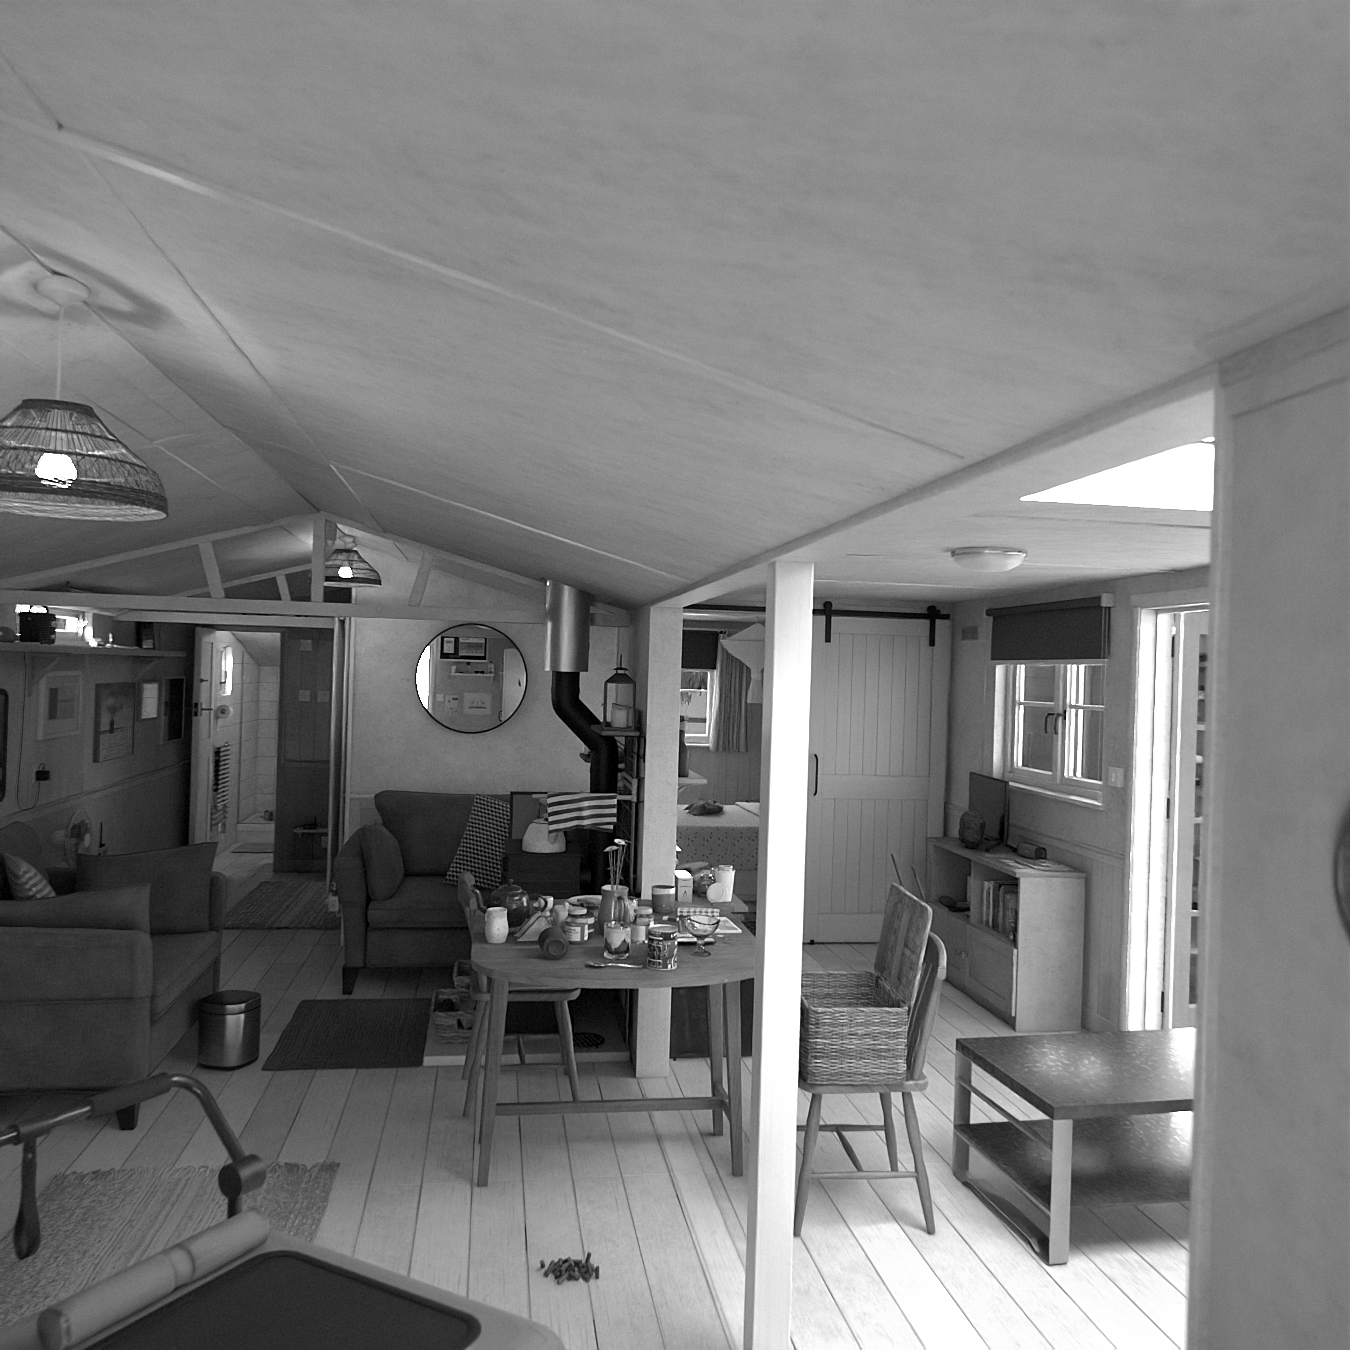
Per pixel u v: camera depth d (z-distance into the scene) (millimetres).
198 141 1220
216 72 1041
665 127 890
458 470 2845
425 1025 5115
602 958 3455
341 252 1440
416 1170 3662
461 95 941
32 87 1215
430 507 3775
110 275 1946
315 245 1444
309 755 8787
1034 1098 3275
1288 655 901
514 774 6715
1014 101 725
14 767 5378
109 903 3939
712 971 3347
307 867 8779
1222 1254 958
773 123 837
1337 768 845
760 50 755
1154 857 5039
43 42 1093
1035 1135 3281
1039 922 5327
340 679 6780
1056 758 5910
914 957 3373
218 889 4971
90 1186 3466
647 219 1066
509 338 1584
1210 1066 974
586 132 937
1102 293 936
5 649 4712
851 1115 4236
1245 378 943
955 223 898
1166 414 1099
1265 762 924
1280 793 905
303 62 970
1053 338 1048
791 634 2617
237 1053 4504
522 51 846
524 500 2995
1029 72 693
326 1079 4438
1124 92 684
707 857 8043
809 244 1013
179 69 1059
